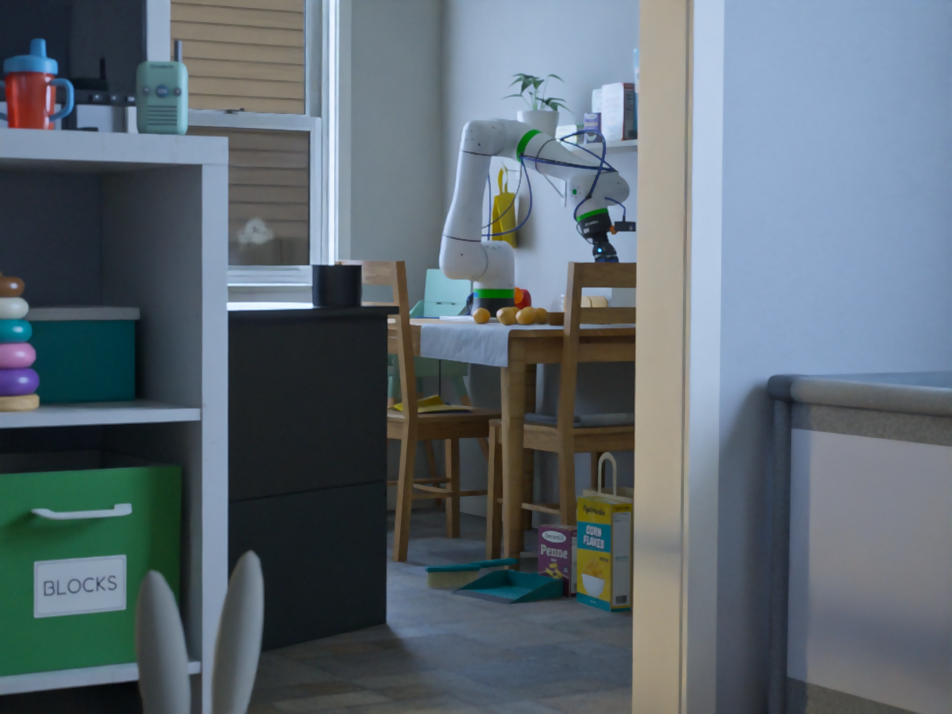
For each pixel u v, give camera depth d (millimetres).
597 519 5512
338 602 5101
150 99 2765
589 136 6569
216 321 2776
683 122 3671
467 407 6811
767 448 3800
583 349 5960
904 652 3491
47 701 3016
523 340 5926
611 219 6764
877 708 3551
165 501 2789
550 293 7095
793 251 3812
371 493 5198
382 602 5251
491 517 6313
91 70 2891
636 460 3827
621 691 4449
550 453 7114
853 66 3868
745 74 3735
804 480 3711
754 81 3746
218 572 2794
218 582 2794
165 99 2769
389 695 4392
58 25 2864
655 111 3744
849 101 3867
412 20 7642
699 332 3686
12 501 2671
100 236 3105
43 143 2638
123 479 2754
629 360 6144
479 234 6505
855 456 3590
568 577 5701
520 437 5939
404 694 4403
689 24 3660
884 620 3533
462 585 5897
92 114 3090
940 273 4007
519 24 7237
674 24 3689
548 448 6044
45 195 3057
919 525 3453
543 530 5775
